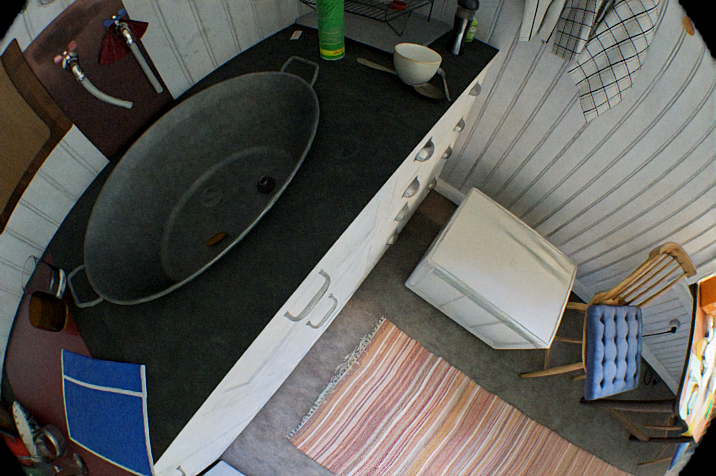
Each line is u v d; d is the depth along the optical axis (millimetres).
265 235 419
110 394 299
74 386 291
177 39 455
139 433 280
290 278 394
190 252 598
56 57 205
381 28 685
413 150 491
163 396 314
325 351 1180
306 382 1123
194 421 321
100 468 232
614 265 931
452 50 627
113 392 302
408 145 492
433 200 1486
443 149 932
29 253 352
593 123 624
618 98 454
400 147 490
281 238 418
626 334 703
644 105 429
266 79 567
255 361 504
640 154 543
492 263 906
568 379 1081
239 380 483
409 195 753
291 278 394
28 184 291
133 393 306
